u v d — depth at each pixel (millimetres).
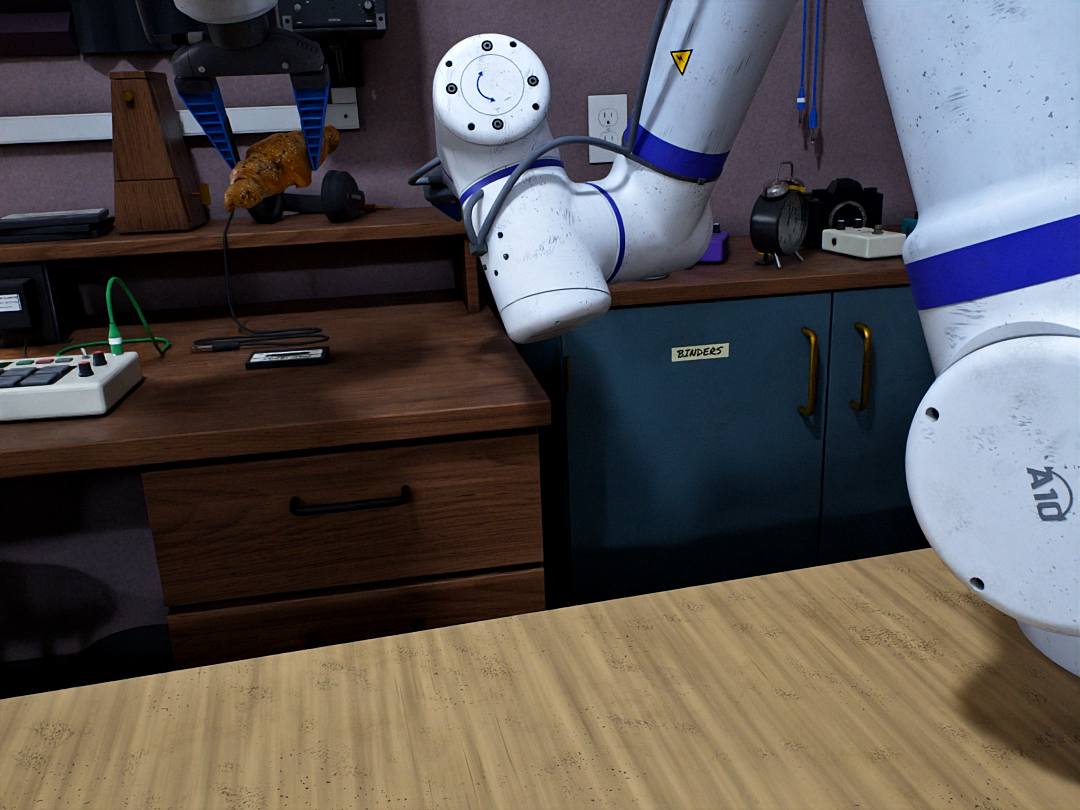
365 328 1396
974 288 478
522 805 546
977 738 587
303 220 1497
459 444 1044
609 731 607
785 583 781
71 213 1429
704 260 1458
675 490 1404
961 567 507
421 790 562
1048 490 462
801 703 627
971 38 465
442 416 1009
